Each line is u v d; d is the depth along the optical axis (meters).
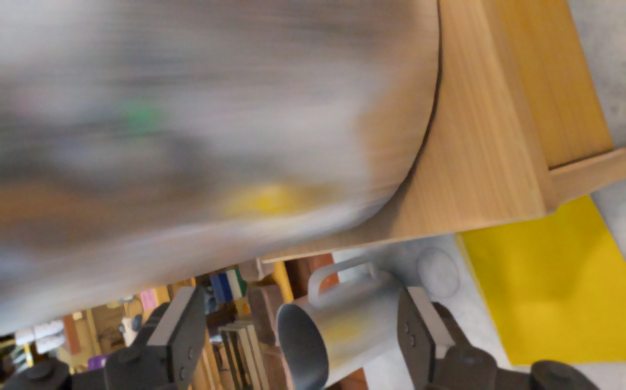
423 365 0.120
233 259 0.245
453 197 0.252
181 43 0.152
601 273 0.371
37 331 2.091
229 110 0.170
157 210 0.172
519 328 0.447
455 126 0.242
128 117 0.148
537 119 0.272
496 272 0.457
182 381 0.123
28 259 0.152
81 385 0.103
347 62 0.198
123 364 0.103
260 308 2.259
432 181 0.262
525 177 0.216
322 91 0.194
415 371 0.128
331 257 2.131
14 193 0.136
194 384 1.754
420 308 0.132
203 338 0.149
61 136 0.137
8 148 0.130
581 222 0.375
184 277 0.237
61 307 0.190
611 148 0.325
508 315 0.454
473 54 0.226
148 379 0.098
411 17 0.219
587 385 0.097
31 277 0.160
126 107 0.146
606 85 0.352
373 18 0.204
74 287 0.179
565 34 0.321
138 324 1.985
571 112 0.300
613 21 0.341
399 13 0.214
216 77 0.162
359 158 0.229
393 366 0.620
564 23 0.324
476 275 0.476
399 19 0.214
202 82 0.159
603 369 0.394
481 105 0.228
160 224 0.178
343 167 0.226
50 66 0.130
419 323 0.124
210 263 0.230
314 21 0.184
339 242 0.344
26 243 0.148
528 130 0.220
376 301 0.537
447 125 0.246
